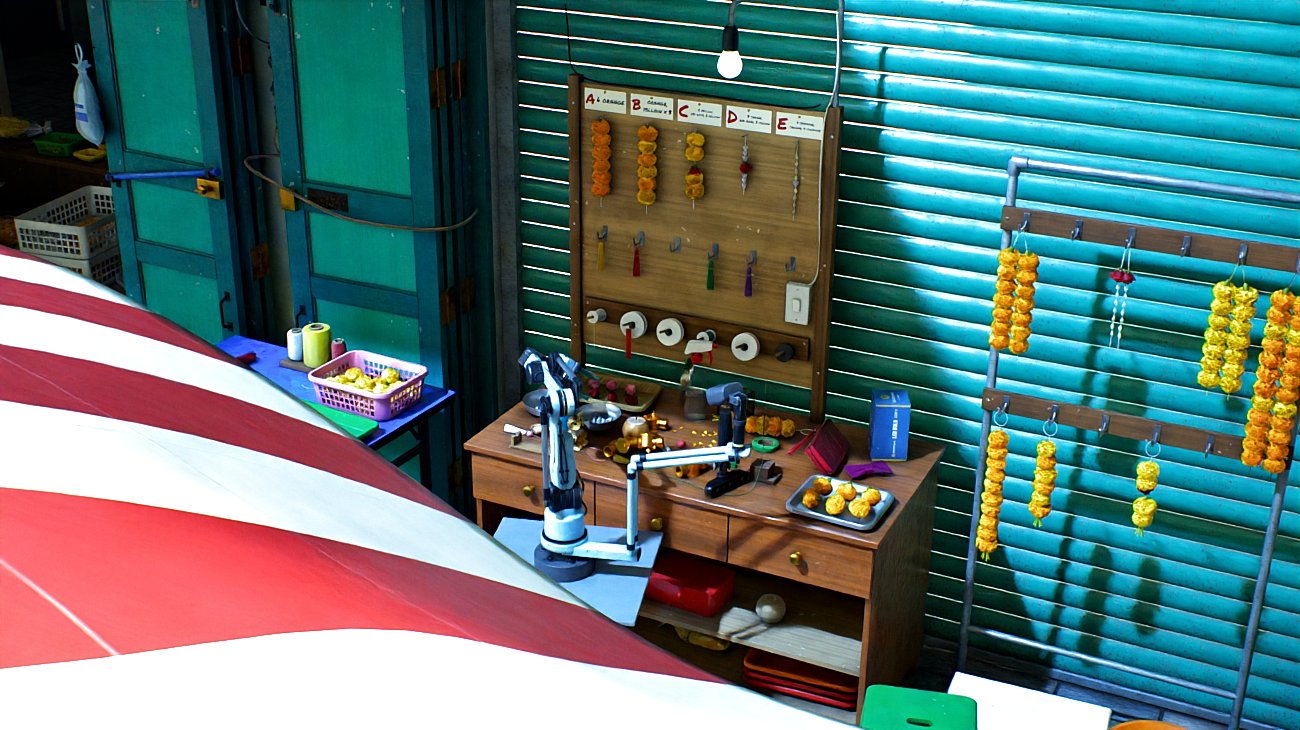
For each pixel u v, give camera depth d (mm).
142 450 724
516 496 4292
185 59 4804
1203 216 3905
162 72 4873
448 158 4609
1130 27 3820
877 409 4159
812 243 4252
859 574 3875
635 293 4571
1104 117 3928
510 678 597
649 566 3927
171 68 4847
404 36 4416
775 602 4211
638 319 4541
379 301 4810
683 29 4369
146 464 701
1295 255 3514
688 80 4423
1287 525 4094
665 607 4298
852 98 4224
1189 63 3788
